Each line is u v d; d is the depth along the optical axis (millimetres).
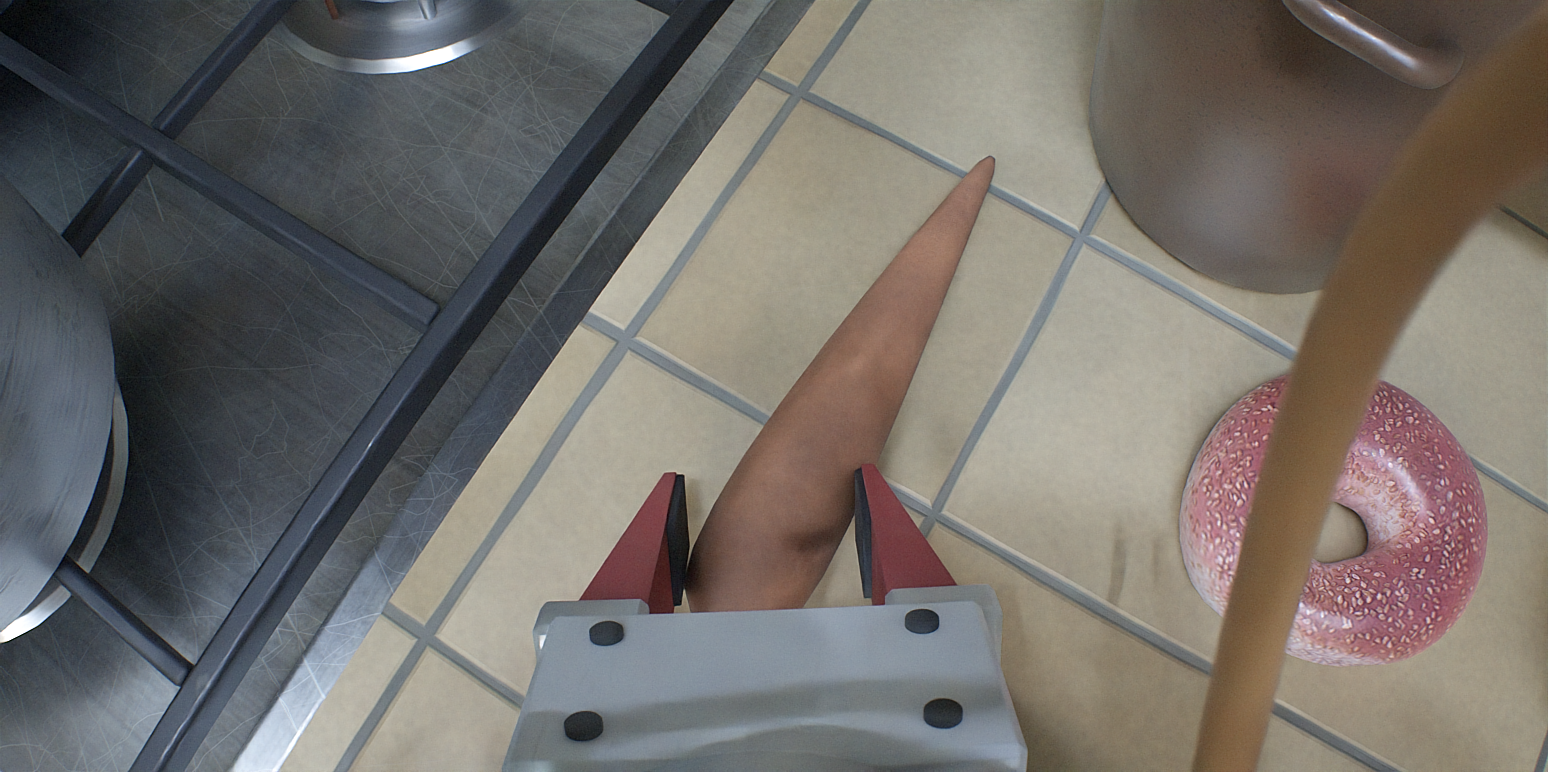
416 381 320
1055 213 355
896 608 202
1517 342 341
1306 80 245
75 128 402
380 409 316
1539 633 304
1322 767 291
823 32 381
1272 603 62
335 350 366
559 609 219
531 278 376
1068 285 346
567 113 401
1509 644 303
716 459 324
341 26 412
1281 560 60
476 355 366
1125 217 355
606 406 330
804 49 378
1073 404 331
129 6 425
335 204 387
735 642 194
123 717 319
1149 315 342
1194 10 259
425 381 322
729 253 348
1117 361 336
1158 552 315
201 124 401
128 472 349
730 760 139
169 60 413
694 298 343
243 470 350
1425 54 210
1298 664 302
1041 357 337
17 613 286
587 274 369
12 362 257
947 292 344
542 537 315
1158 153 311
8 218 266
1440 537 288
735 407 330
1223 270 335
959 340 338
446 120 400
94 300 315
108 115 355
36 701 320
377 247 381
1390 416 300
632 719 173
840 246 350
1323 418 53
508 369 357
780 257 348
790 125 366
